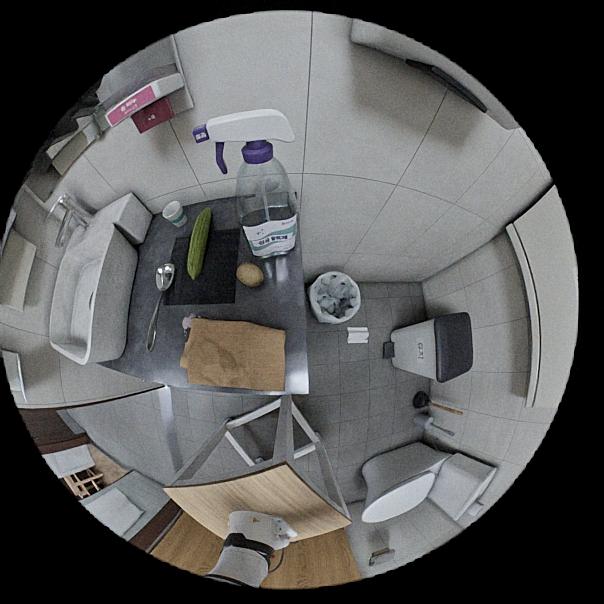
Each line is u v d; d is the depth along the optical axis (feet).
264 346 0.908
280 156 0.943
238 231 1.191
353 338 3.363
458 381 2.168
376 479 1.871
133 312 1.053
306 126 0.708
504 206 0.723
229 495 0.773
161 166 0.817
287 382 0.952
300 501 0.767
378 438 2.790
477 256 1.825
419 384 3.060
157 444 2.664
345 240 2.050
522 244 0.694
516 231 0.771
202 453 1.576
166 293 1.084
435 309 3.132
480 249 1.724
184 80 0.254
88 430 2.317
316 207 1.486
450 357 1.752
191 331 0.987
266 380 0.860
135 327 1.025
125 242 0.969
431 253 2.204
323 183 1.194
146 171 0.803
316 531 0.606
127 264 1.011
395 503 1.134
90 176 0.530
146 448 2.579
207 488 0.781
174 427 2.848
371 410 2.981
